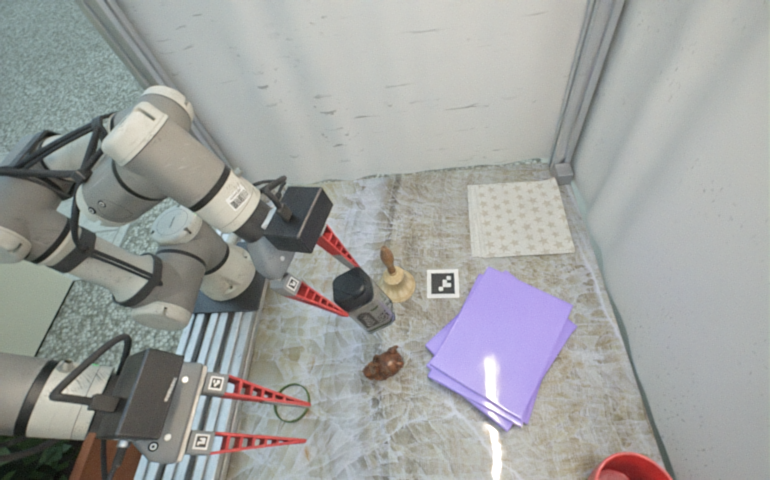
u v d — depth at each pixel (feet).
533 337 2.159
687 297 1.661
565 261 2.586
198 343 2.552
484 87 2.579
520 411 1.958
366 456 2.110
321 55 2.372
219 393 1.286
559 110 2.723
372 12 2.164
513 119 2.780
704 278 1.546
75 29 13.620
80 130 1.452
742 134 1.285
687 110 1.584
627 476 1.854
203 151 1.207
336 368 2.417
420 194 3.118
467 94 2.619
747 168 1.288
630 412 2.031
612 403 2.069
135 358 1.019
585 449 1.970
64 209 7.930
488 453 2.029
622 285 2.243
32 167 1.575
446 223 2.916
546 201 2.870
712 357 1.521
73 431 1.032
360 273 1.753
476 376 2.089
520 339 2.165
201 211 1.247
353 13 2.179
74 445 3.571
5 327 5.632
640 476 1.771
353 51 2.373
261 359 2.528
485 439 2.068
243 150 3.076
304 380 2.405
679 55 1.564
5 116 10.728
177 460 1.161
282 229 1.228
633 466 1.759
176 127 1.153
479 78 2.523
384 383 2.320
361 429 2.193
